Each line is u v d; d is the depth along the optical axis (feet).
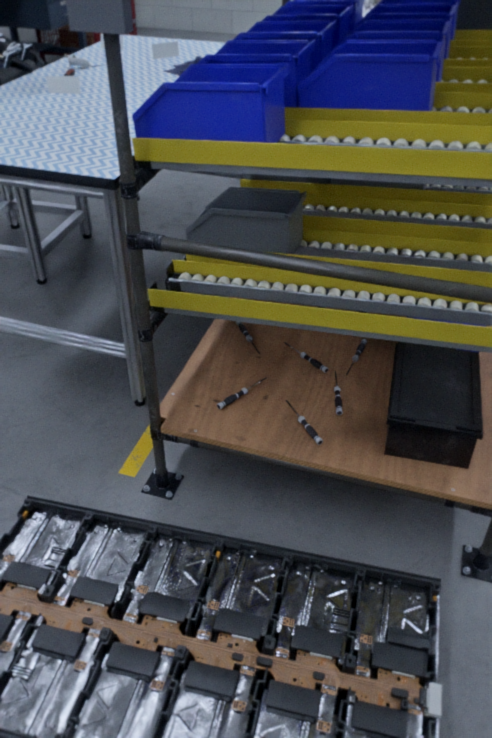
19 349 7.446
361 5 6.134
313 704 3.867
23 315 7.991
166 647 4.184
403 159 3.684
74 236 9.628
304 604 4.426
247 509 5.642
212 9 20.159
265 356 6.078
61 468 6.013
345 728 3.748
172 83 3.841
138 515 5.589
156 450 5.534
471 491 4.798
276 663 4.105
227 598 4.466
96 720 3.838
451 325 4.219
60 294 8.369
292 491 5.801
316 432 5.207
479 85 4.633
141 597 4.468
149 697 3.939
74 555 4.741
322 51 4.919
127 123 3.861
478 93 4.429
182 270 5.195
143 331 4.757
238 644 4.297
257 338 6.301
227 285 5.000
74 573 4.615
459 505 4.824
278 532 5.452
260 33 4.887
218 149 3.995
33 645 4.157
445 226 5.330
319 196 6.006
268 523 5.525
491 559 5.221
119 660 4.081
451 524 5.515
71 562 4.694
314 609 4.400
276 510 5.634
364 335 4.492
